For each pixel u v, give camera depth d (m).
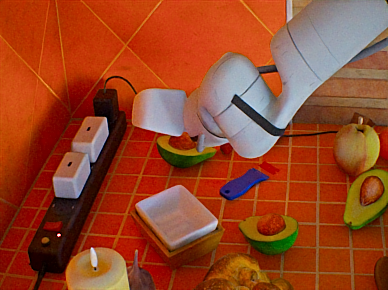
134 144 1.220
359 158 1.047
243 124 0.696
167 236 0.955
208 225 0.925
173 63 1.224
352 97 1.204
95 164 1.091
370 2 0.619
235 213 1.029
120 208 1.059
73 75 1.271
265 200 1.053
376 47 0.668
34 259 0.922
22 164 1.081
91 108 1.298
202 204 0.966
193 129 0.847
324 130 1.218
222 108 0.697
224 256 0.861
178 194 1.009
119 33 1.214
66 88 1.283
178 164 1.117
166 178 1.122
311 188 1.070
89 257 0.722
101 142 1.116
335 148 1.076
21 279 0.926
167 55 1.219
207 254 0.953
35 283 0.896
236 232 0.990
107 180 1.128
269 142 0.700
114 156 1.179
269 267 0.920
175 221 0.984
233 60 0.697
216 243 0.947
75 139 1.085
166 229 0.969
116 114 1.208
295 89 0.673
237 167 1.136
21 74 1.066
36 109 1.136
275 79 1.204
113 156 1.170
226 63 0.695
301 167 1.122
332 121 1.234
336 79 1.192
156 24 1.194
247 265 0.851
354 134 1.055
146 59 1.230
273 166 1.129
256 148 0.704
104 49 1.234
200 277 0.913
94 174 1.070
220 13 1.164
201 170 1.136
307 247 0.950
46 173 1.157
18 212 1.062
